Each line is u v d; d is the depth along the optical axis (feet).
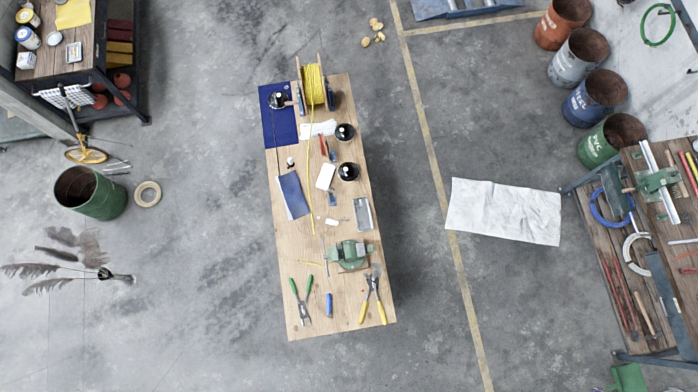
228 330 9.879
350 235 7.639
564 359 9.513
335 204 7.806
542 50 12.024
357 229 7.616
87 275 10.344
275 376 9.550
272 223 10.645
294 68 12.017
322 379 9.509
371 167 11.043
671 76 8.913
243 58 12.161
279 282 10.193
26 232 10.716
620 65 10.406
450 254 10.306
